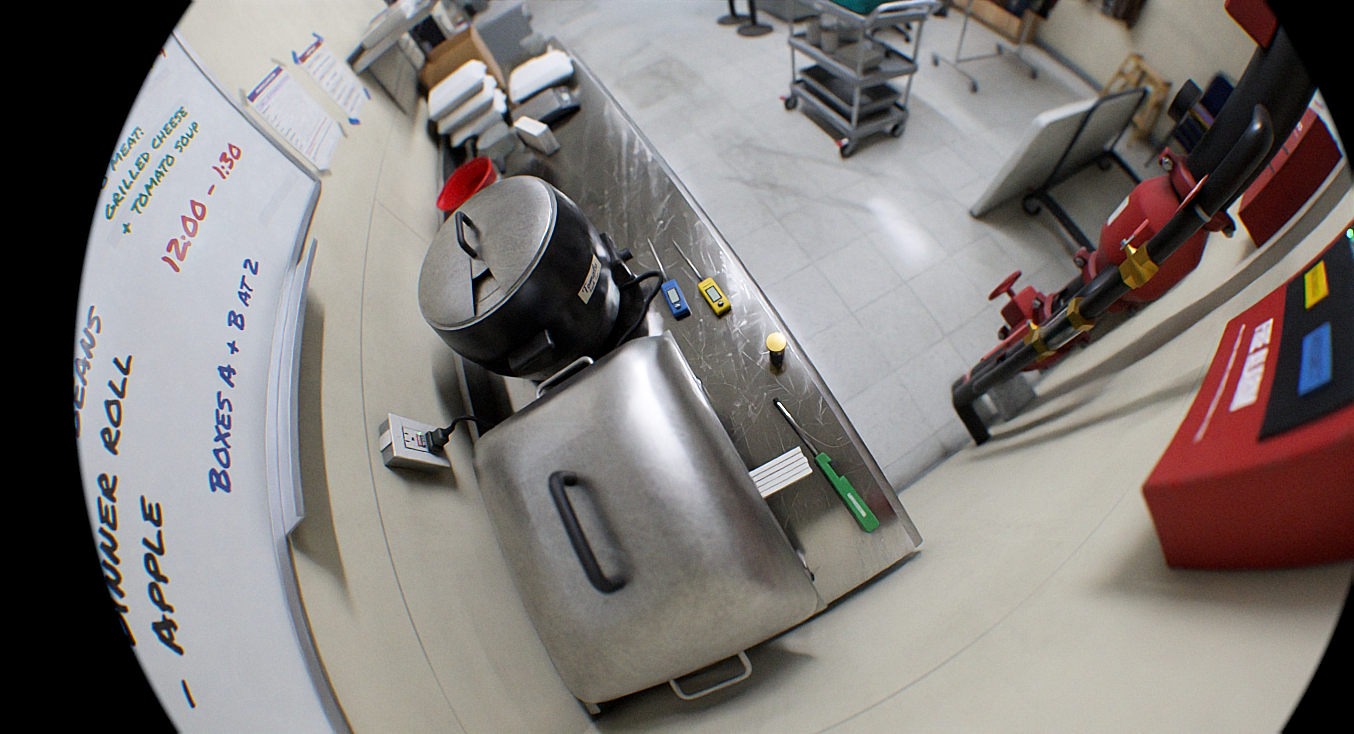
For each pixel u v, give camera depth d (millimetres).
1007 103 1963
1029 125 1881
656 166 880
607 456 368
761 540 350
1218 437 106
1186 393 273
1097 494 309
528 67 1094
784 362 689
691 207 822
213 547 107
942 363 1532
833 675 349
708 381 698
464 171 856
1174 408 281
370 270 538
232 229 201
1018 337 923
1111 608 156
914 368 1545
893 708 231
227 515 139
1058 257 1585
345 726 139
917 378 1531
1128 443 333
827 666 379
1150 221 381
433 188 923
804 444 643
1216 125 171
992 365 903
